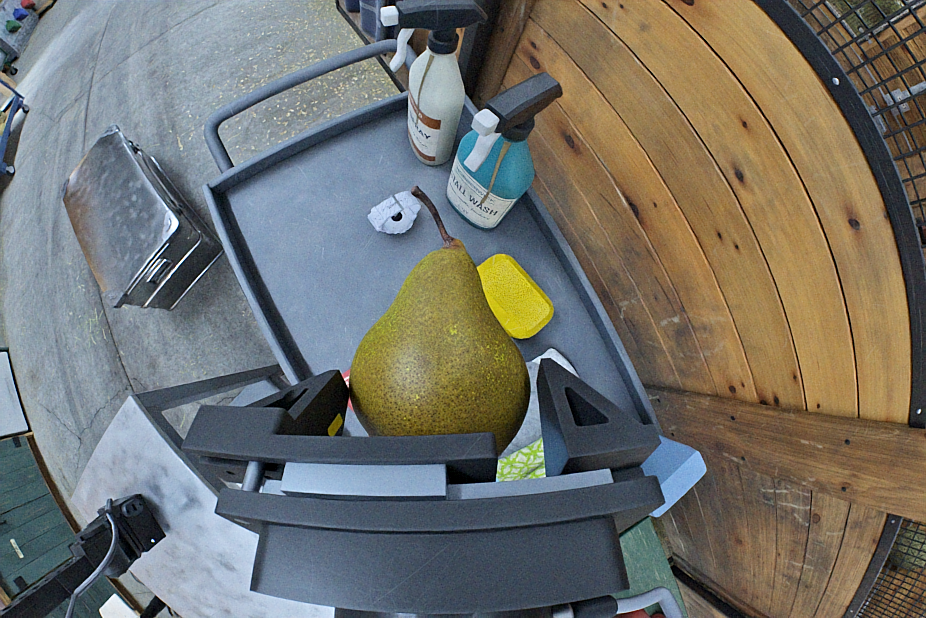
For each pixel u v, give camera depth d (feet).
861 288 0.910
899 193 0.497
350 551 0.194
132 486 1.262
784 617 1.621
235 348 3.902
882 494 0.725
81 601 1.643
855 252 0.885
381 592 0.171
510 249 1.721
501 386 0.401
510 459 1.422
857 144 0.621
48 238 3.368
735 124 1.203
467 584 0.175
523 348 1.697
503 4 1.888
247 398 3.227
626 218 2.421
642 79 1.529
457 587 0.174
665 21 1.112
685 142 1.562
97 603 1.977
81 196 2.596
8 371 2.779
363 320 1.601
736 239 1.598
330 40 4.324
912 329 0.603
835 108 0.630
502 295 1.530
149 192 2.780
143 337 3.694
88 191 2.619
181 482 1.324
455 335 0.399
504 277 1.536
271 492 0.239
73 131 3.464
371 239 1.630
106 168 2.675
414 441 0.251
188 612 1.205
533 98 0.771
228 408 0.278
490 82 2.760
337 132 1.611
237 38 4.097
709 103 1.261
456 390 0.373
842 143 0.701
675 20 1.059
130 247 2.721
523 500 0.209
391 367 0.385
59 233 3.433
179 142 3.892
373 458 0.240
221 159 1.418
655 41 1.264
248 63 4.112
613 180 2.333
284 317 1.549
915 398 0.584
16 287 3.120
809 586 1.333
